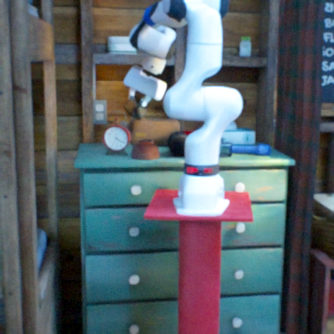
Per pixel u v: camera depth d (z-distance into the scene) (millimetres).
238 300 2173
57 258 2333
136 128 2295
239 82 2634
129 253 2070
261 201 2133
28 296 1604
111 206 2035
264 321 2210
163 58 2115
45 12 2189
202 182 1731
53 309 2177
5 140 1448
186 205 1708
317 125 2027
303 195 2131
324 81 2528
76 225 2619
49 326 2023
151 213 1697
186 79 1712
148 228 2054
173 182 2037
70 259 2645
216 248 1815
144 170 2030
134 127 2295
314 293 2427
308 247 2115
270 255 2160
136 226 2045
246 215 1696
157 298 2134
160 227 2061
